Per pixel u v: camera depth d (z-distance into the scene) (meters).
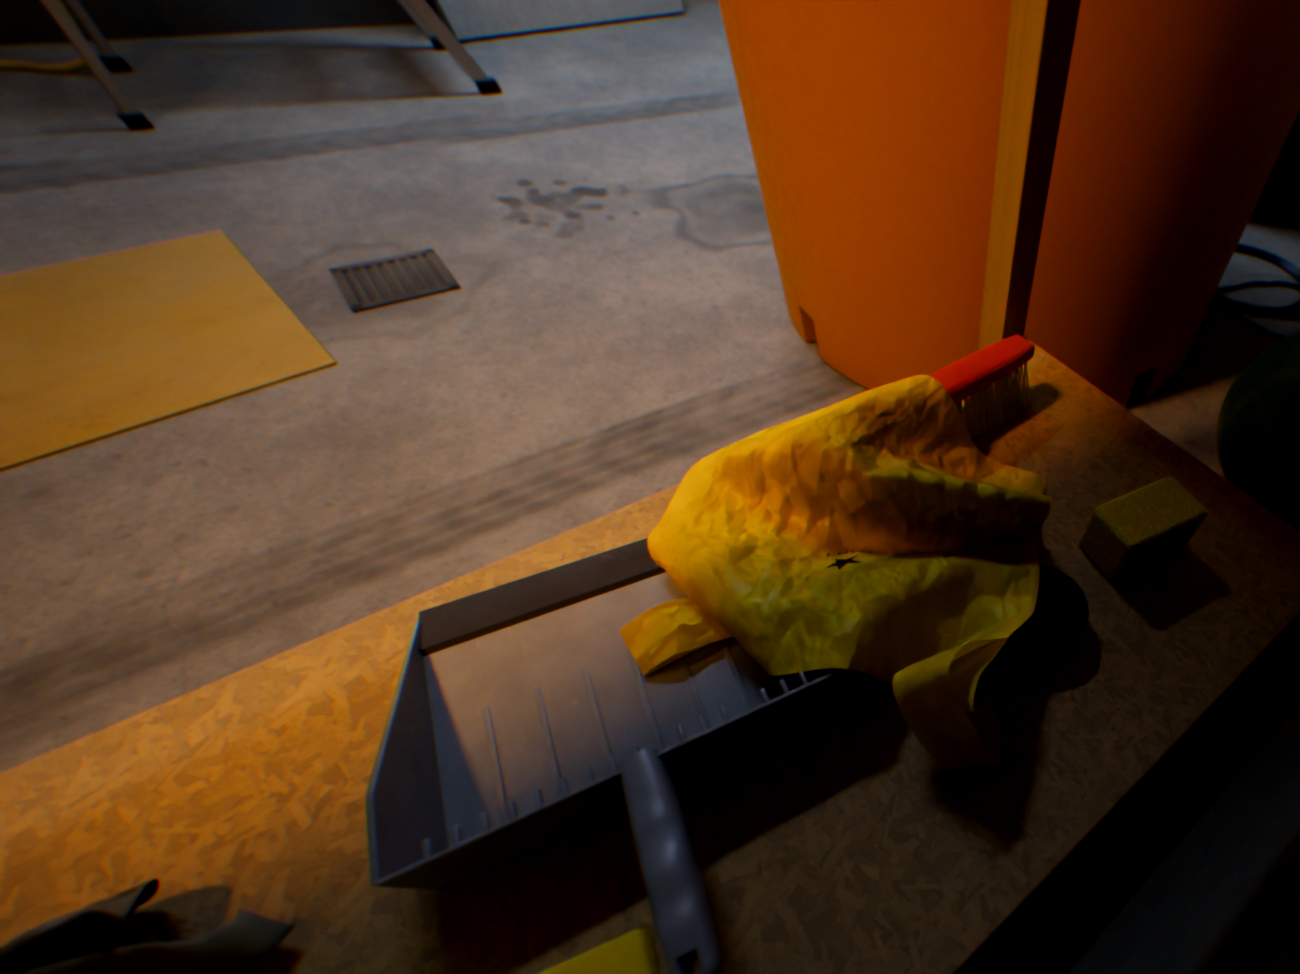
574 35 1.808
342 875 0.281
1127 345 0.872
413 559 0.698
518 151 1.326
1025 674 0.384
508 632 0.356
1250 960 0.178
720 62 1.812
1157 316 0.853
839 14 0.562
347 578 0.674
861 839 0.315
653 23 1.960
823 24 0.577
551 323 0.983
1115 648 0.403
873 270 0.775
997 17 0.526
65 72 1.301
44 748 0.542
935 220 0.689
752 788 0.324
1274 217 1.587
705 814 0.314
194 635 0.617
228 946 0.240
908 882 0.306
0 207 1.000
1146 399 1.044
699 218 1.241
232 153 1.185
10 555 0.645
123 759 0.298
